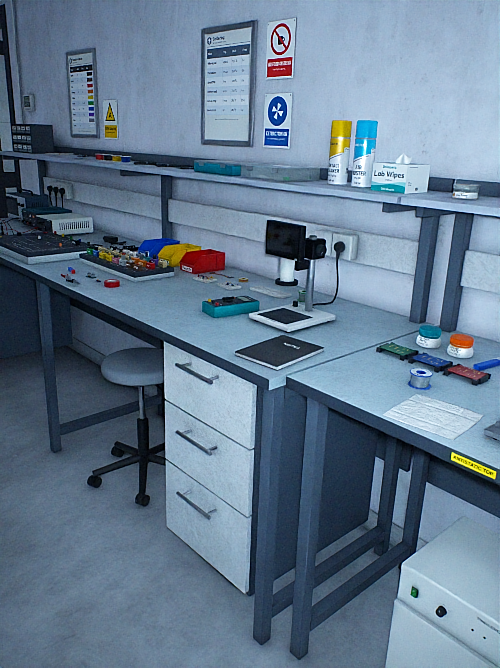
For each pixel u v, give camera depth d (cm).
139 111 294.8
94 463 270.8
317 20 203.4
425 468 195.7
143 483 242.3
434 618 147.9
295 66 214.6
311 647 177.0
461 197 156.5
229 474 170.2
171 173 234.0
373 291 207.8
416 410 129.0
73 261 263.4
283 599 179.0
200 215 267.4
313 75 209.3
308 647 177.0
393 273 200.1
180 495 185.4
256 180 198.6
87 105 331.1
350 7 192.7
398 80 184.8
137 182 308.7
